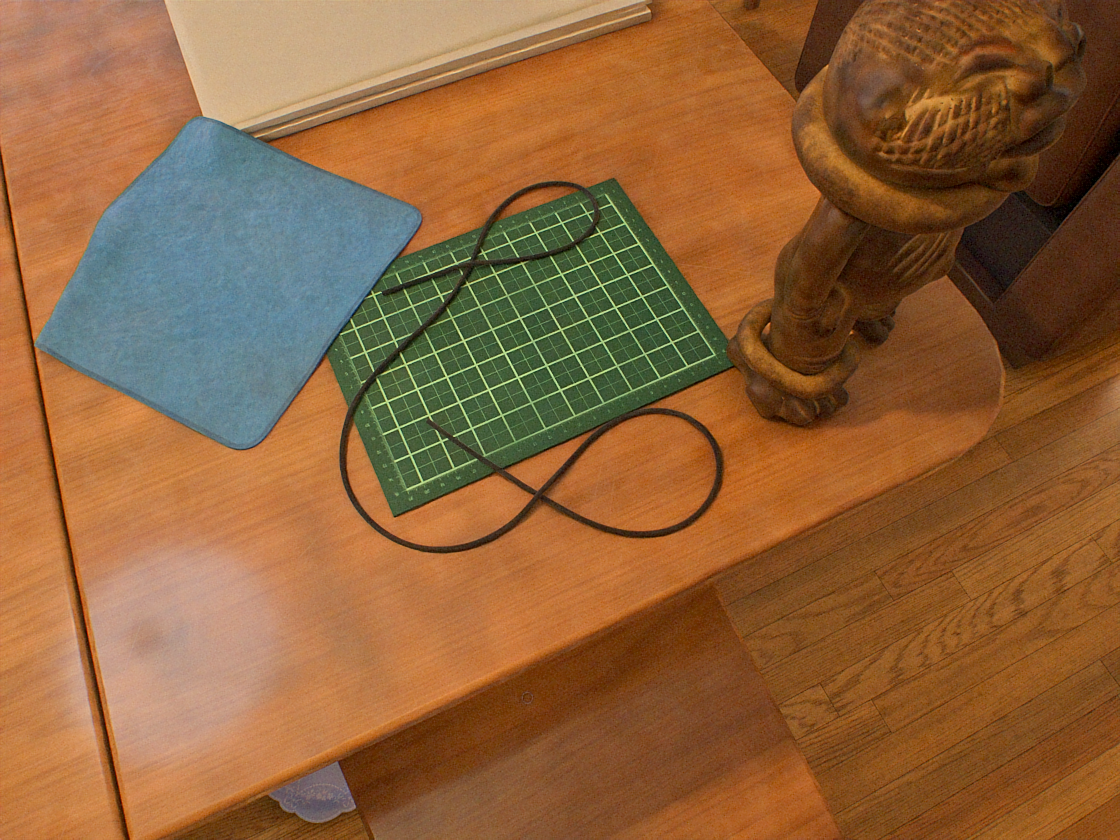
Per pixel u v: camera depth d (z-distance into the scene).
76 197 0.717
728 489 0.584
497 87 0.781
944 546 1.343
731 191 0.718
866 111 0.378
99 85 0.786
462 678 0.522
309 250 0.684
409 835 0.747
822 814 0.755
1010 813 1.152
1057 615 1.287
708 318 0.650
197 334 0.645
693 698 0.805
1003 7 0.358
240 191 0.716
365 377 0.624
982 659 1.256
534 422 0.606
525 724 0.794
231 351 0.637
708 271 0.676
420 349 0.636
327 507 0.578
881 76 0.374
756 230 0.697
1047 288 1.307
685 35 0.817
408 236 0.691
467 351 0.635
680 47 0.808
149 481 0.587
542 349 0.636
